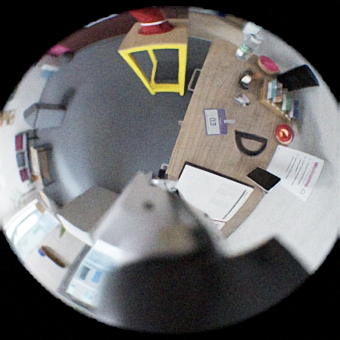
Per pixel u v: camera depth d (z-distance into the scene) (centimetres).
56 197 188.9
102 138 123.4
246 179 34.6
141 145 124.3
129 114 110.9
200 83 24.4
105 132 120.2
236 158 32.2
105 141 124.8
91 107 106.9
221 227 43.3
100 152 130.9
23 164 98.8
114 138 122.8
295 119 22.4
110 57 72.4
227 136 30.0
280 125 22.8
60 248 95.1
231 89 23.9
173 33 16.8
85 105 105.2
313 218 9.9
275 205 29.5
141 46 22.5
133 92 100.0
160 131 116.9
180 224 6.1
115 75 88.8
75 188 162.1
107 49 61.6
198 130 30.2
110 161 134.7
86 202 108.4
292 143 25.9
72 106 104.3
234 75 21.3
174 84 83.3
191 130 30.4
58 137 125.0
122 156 131.0
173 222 5.8
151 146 124.0
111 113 110.7
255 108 25.1
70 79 80.7
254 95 23.2
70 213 80.9
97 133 121.1
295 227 15.7
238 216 41.5
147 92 99.9
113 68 83.2
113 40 50.2
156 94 100.6
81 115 111.0
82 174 147.5
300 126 20.2
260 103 23.9
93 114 111.0
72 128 118.7
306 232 10.1
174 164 34.6
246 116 26.7
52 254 66.4
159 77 73.1
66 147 131.4
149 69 86.5
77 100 100.9
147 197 6.5
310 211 12.3
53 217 150.4
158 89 87.4
